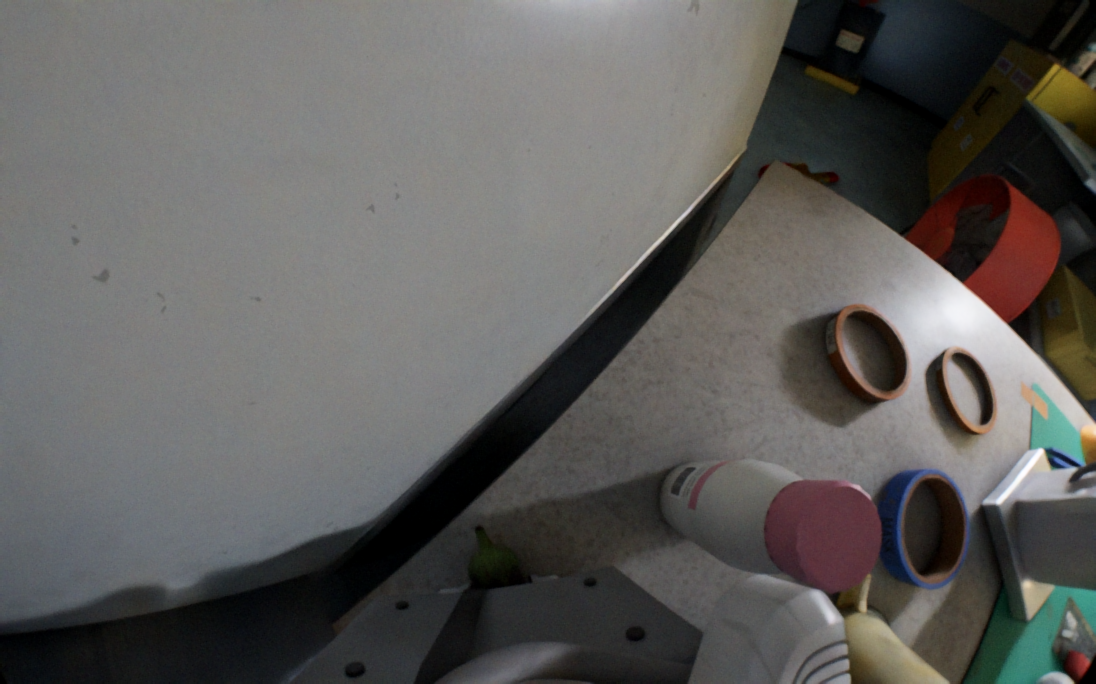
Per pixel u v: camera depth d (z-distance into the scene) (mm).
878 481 137
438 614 89
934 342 162
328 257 63
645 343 220
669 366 209
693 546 153
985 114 615
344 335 81
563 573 160
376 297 82
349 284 72
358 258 70
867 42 1415
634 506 172
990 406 119
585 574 118
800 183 269
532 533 175
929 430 137
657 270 330
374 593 166
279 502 97
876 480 137
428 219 79
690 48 103
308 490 109
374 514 181
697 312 223
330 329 76
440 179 73
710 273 237
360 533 185
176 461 52
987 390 125
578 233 145
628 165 136
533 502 184
